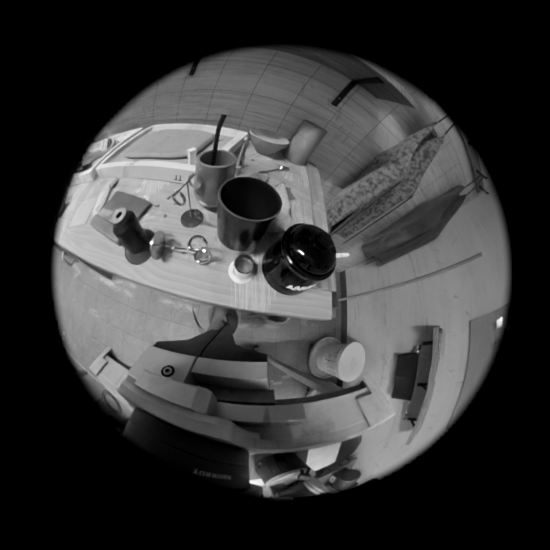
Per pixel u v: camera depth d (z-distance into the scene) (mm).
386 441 326
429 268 648
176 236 213
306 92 216
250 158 363
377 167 380
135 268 164
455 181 266
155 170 189
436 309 544
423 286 676
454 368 263
